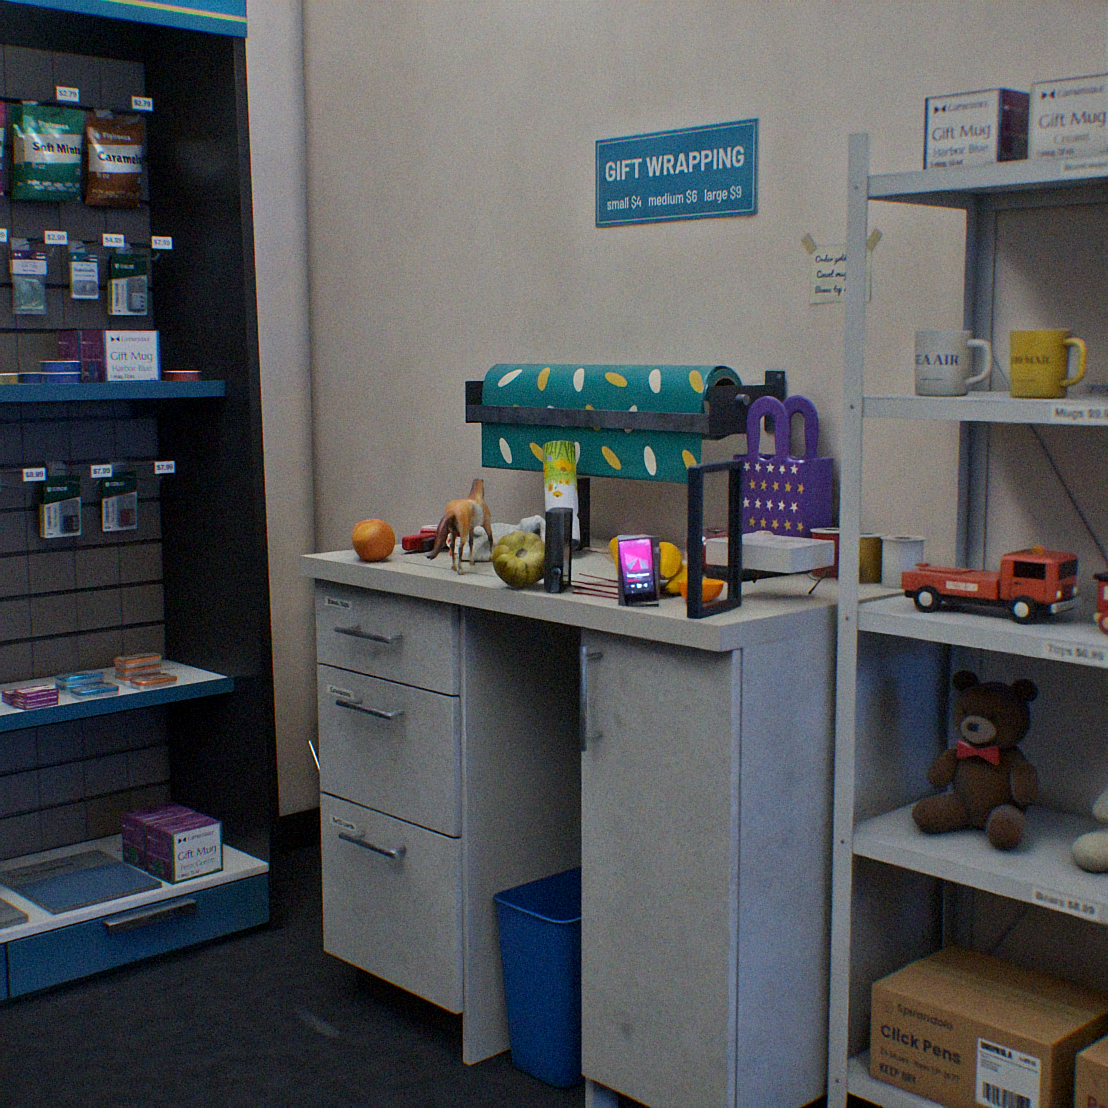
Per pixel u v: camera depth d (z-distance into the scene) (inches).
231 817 140.80
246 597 135.46
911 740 101.98
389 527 113.94
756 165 112.38
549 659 113.37
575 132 125.58
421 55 138.69
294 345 154.23
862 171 89.64
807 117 108.88
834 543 105.09
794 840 94.35
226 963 130.59
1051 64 95.29
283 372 153.66
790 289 111.34
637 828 95.85
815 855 95.96
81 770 142.04
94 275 136.74
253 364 132.16
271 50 149.31
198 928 132.54
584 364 120.80
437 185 138.75
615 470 116.53
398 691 112.48
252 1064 112.17
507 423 124.94
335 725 118.74
